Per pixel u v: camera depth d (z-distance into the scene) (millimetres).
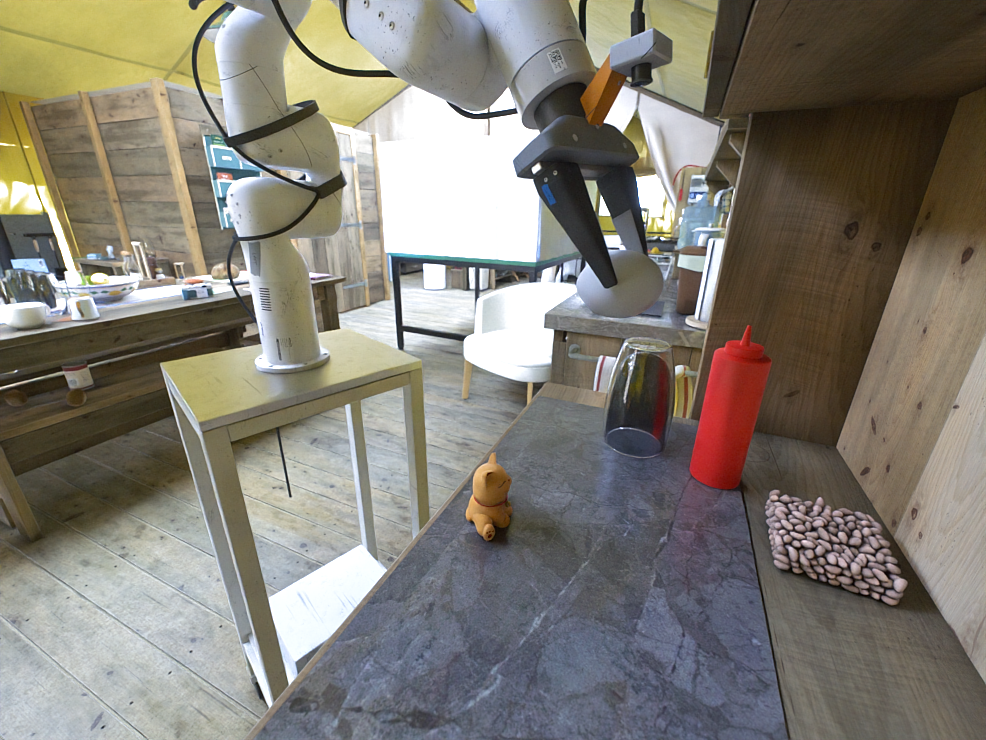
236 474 594
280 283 671
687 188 4150
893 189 469
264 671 723
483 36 382
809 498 466
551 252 3093
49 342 1486
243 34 549
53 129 3671
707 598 340
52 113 3584
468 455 2101
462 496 456
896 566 342
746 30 281
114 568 1408
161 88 2924
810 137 484
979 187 373
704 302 1143
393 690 271
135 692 1051
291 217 657
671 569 367
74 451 1846
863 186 478
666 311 1351
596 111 345
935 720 262
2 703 1023
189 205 3203
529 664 288
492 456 420
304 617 912
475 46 372
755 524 426
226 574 900
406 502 1752
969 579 311
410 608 327
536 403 681
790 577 364
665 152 4774
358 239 4920
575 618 321
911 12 249
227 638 1187
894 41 290
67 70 3607
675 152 4761
